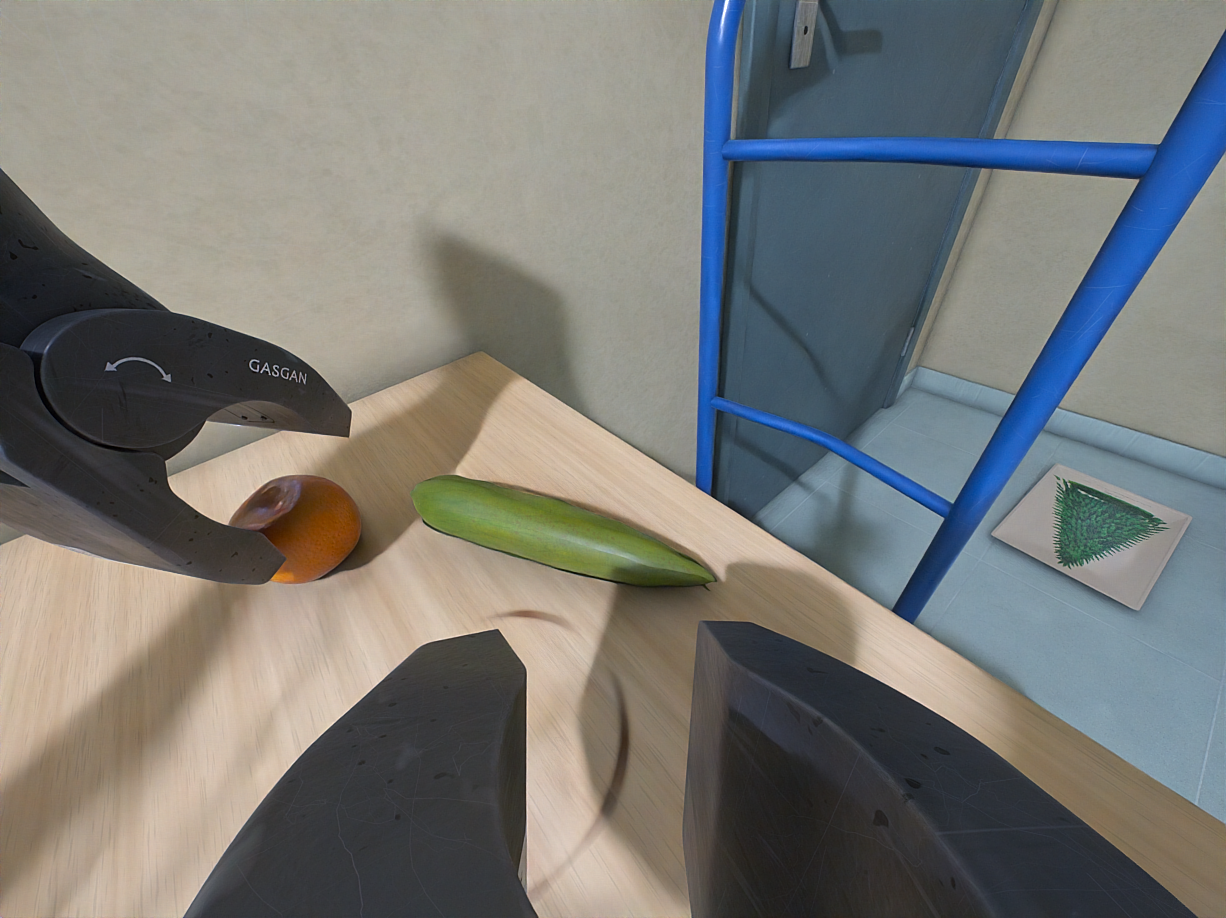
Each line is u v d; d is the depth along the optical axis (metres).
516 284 0.470
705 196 0.436
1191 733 0.772
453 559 0.256
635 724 0.182
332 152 0.329
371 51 0.318
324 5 0.294
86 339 0.128
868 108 0.724
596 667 0.201
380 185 0.357
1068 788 0.154
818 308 0.924
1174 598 0.955
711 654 0.088
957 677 0.185
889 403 1.538
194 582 0.260
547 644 0.212
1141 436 1.232
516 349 0.506
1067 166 0.260
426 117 0.356
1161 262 1.063
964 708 0.176
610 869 0.149
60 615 0.250
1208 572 0.992
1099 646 0.895
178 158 0.283
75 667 0.224
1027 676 0.865
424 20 0.329
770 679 0.068
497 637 0.087
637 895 0.144
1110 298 0.265
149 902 0.153
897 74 0.733
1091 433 1.311
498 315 0.473
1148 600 0.956
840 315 1.006
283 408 0.194
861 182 0.811
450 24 0.339
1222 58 0.202
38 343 0.122
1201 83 0.210
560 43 0.394
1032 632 0.928
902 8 0.666
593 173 0.469
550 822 0.160
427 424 0.365
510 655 0.077
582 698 0.192
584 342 0.565
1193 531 1.074
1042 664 0.879
